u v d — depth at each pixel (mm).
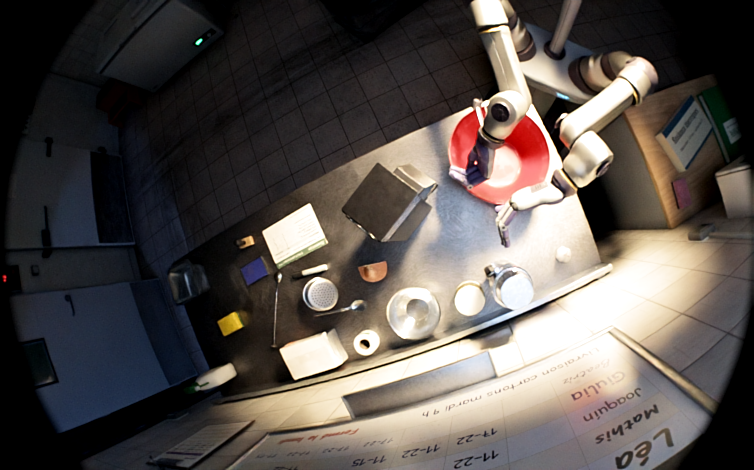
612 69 748
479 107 761
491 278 853
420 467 394
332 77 2106
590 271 905
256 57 2260
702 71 1381
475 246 1044
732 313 276
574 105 1733
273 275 1215
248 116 2269
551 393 437
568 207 967
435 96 1947
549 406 405
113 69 1880
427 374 626
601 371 412
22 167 1401
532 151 938
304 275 1169
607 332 522
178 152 2454
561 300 889
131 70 2044
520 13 1779
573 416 347
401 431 534
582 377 430
